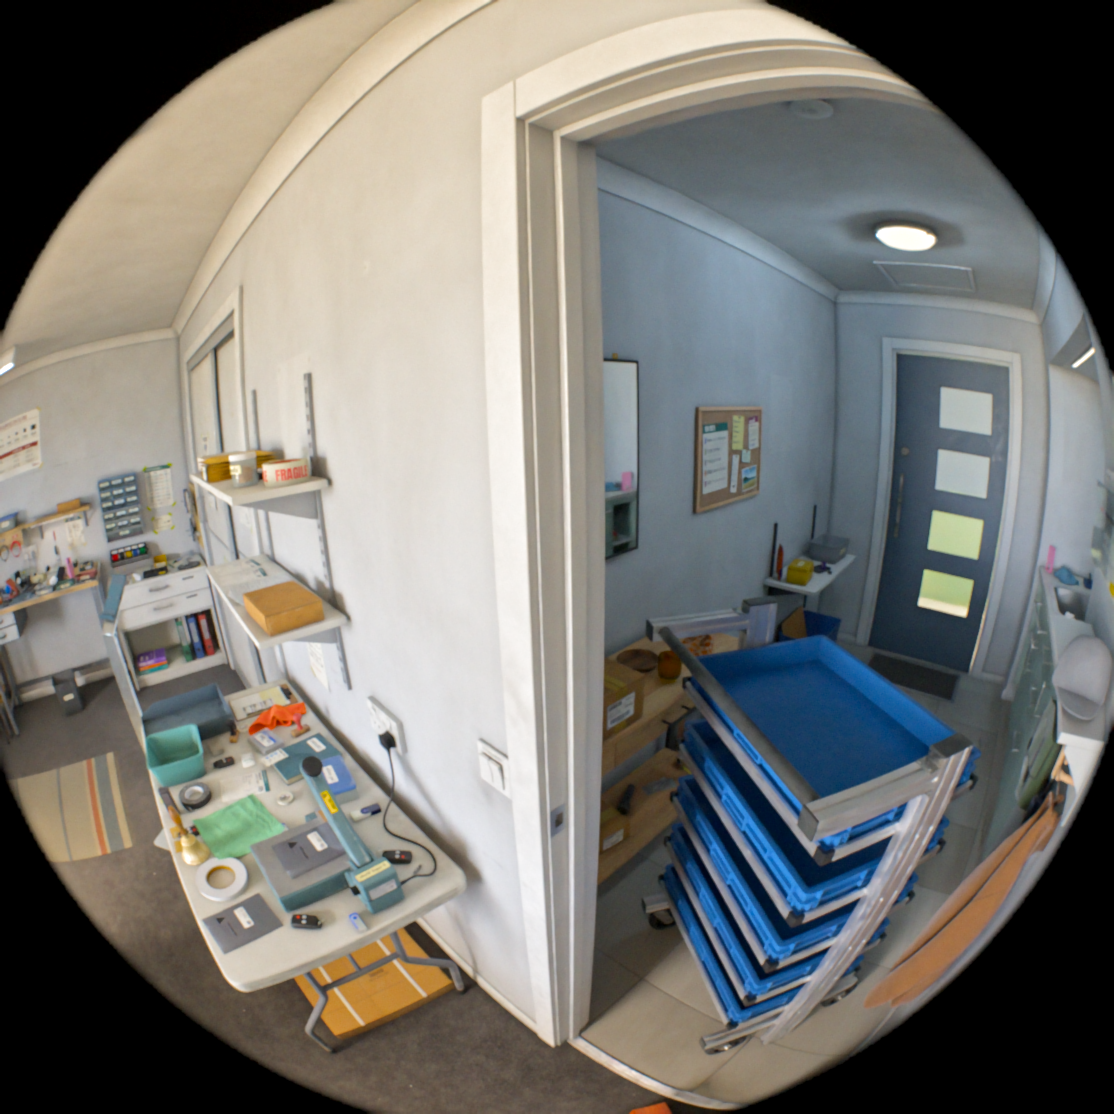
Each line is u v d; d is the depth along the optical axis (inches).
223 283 69.15
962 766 25.52
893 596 127.09
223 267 68.70
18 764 68.21
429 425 31.17
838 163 44.54
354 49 24.60
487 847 38.96
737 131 42.10
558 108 18.81
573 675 29.19
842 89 12.69
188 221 51.48
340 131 33.59
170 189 39.34
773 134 41.16
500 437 25.55
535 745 29.23
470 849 41.53
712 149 47.77
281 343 49.25
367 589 43.30
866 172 44.68
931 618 119.54
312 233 39.71
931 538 116.87
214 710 62.47
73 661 111.54
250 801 46.96
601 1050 42.05
